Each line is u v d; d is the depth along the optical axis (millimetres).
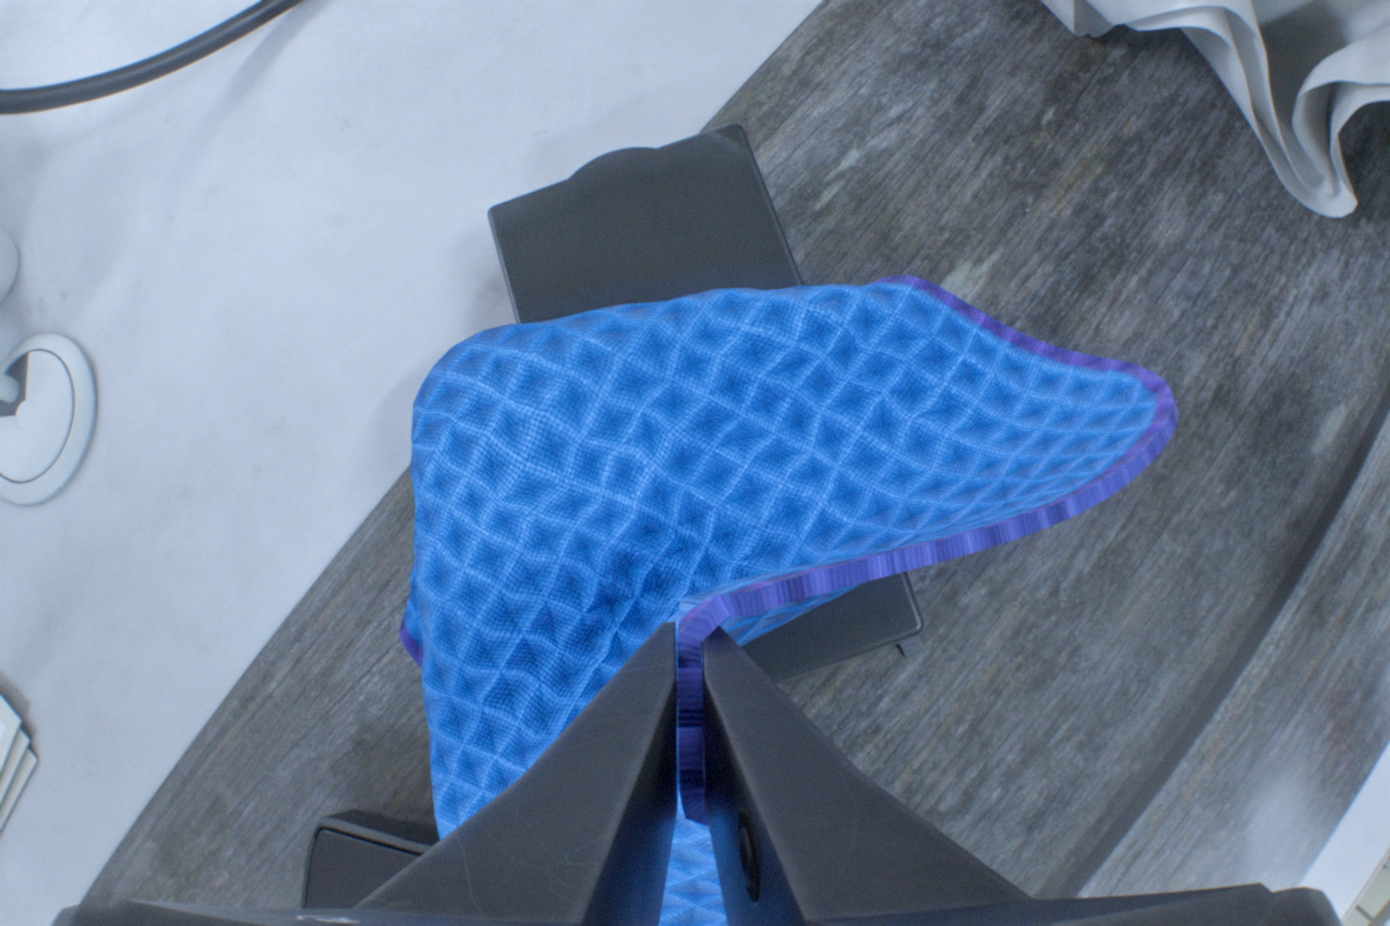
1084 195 229
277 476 239
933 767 207
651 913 99
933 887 71
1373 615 199
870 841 77
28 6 293
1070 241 227
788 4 250
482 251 245
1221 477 211
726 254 210
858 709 211
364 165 255
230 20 258
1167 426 167
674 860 136
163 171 264
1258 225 222
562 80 253
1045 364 198
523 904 70
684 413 192
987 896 69
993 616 212
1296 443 210
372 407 240
